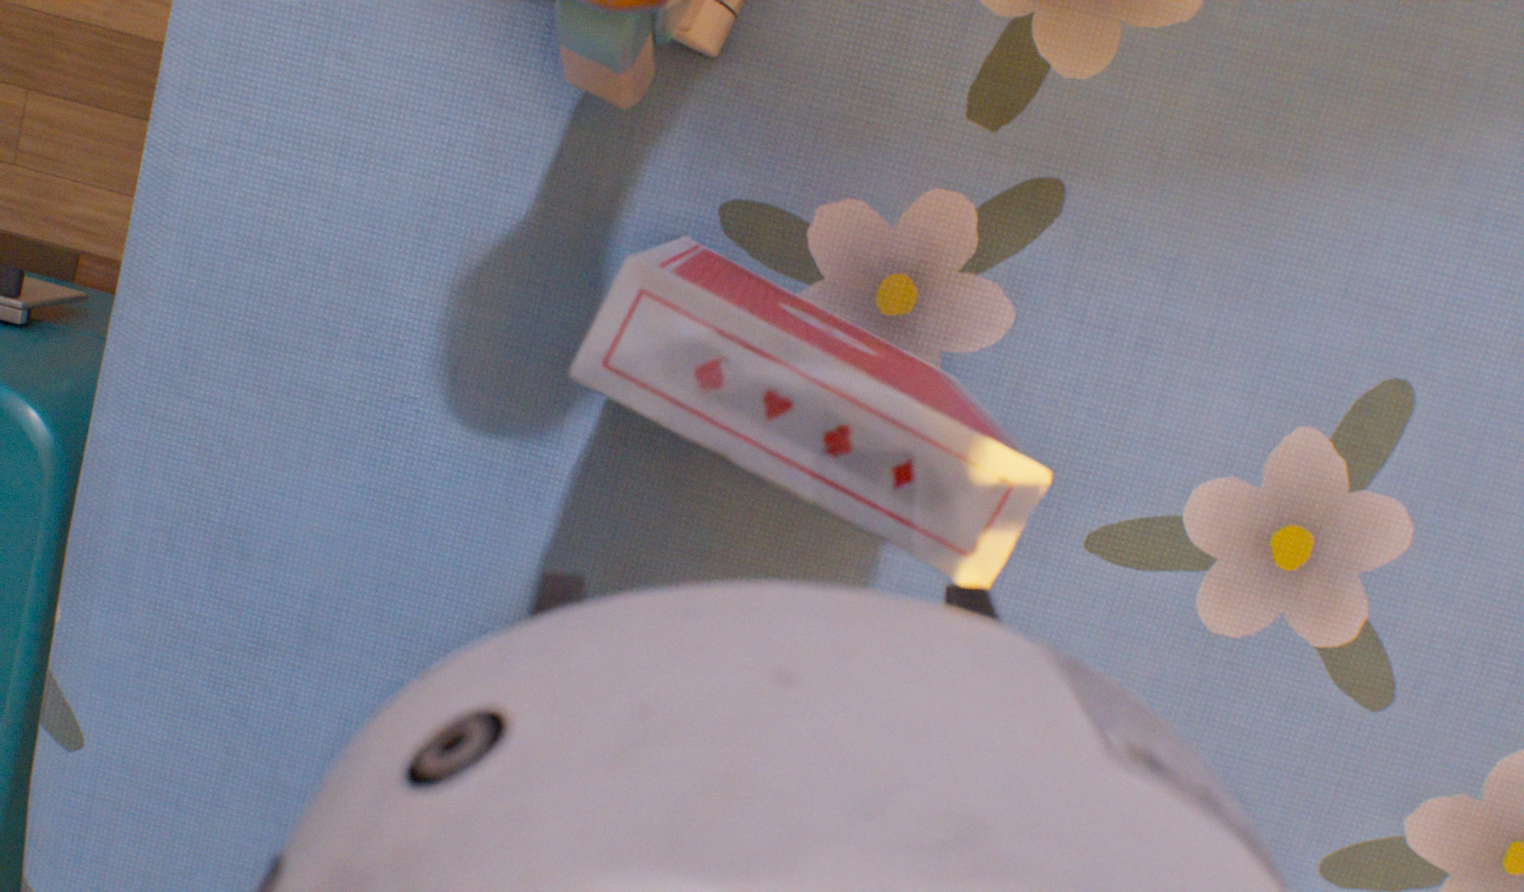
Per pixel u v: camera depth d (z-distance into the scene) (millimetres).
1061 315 251
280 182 260
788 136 251
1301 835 260
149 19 1168
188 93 260
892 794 74
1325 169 244
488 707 89
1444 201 243
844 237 252
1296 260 246
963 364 254
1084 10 243
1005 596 259
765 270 254
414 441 265
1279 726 258
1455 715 254
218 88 259
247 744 276
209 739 277
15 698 501
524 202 257
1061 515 256
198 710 276
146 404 268
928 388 196
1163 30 243
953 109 248
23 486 489
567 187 256
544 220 257
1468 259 243
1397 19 239
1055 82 246
